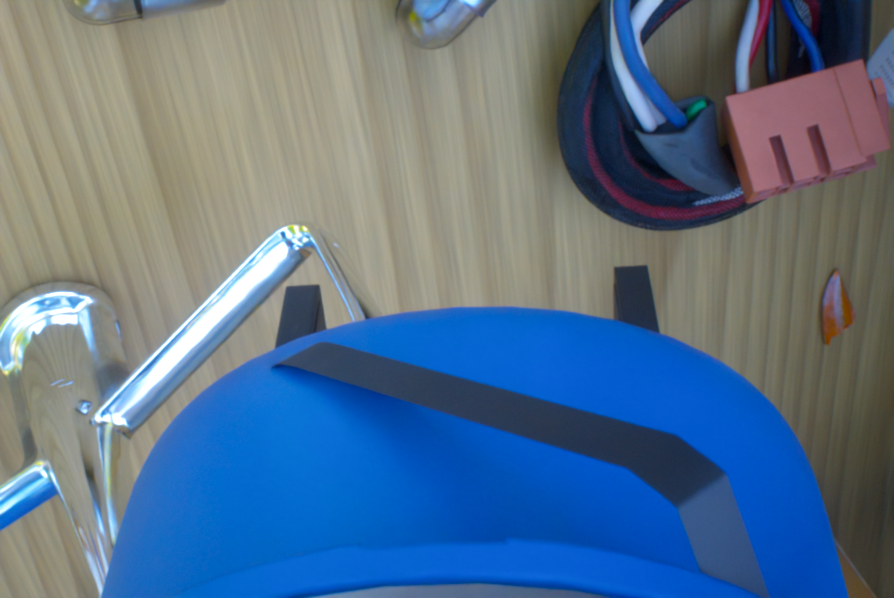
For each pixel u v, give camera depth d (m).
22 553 0.360
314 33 0.295
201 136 0.302
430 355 0.139
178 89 0.294
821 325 0.392
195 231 0.316
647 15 0.291
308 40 0.295
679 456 0.102
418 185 0.325
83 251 0.311
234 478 0.134
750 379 0.397
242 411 0.143
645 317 0.165
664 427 0.130
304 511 0.125
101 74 0.287
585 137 0.311
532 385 0.133
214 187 0.310
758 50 0.328
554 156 0.330
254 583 0.101
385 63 0.304
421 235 0.333
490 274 0.346
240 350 0.339
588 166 0.317
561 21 0.309
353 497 0.124
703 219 0.334
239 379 0.150
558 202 0.339
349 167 0.317
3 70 0.281
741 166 0.312
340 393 0.138
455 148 0.321
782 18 0.325
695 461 0.101
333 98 0.305
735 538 0.100
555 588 0.096
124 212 0.308
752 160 0.305
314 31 0.295
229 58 0.293
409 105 0.311
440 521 0.119
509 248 0.343
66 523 0.357
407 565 0.098
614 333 0.143
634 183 0.324
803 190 0.359
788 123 0.304
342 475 0.127
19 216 0.301
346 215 0.324
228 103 0.299
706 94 0.332
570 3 0.307
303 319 0.175
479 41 0.307
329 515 0.123
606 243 0.351
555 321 0.144
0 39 0.277
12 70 0.281
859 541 0.465
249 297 0.285
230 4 0.286
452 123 0.317
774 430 0.139
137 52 0.287
